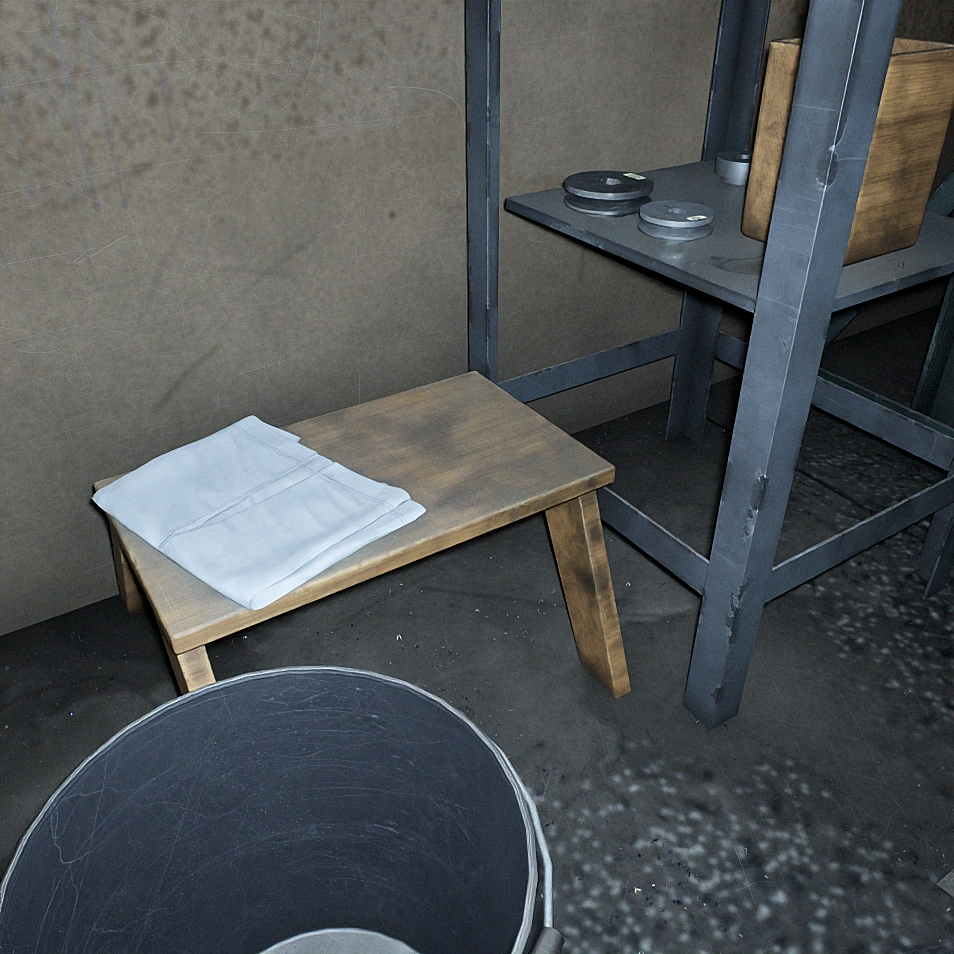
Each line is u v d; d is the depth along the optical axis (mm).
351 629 1002
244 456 829
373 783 623
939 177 1602
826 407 1118
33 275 839
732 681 850
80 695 919
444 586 1065
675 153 1219
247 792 617
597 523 870
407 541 731
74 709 903
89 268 864
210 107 857
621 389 1388
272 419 1061
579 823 788
